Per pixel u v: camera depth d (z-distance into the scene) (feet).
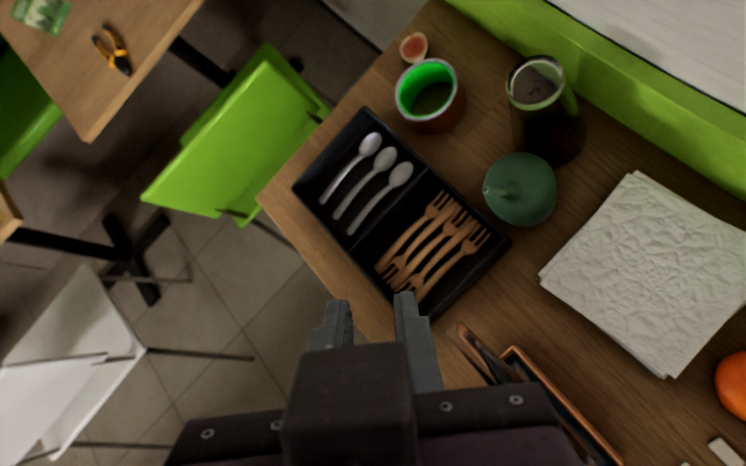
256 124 3.778
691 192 1.933
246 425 0.507
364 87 2.639
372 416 0.385
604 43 1.782
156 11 4.337
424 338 0.692
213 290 6.604
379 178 2.474
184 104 7.404
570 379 1.962
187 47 5.550
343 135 2.506
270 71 3.462
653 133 1.936
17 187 6.788
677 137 1.820
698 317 1.757
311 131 4.611
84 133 4.390
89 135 4.397
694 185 1.934
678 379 1.828
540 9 1.904
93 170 7.246
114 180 7.562
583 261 1.935
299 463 0.392
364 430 0.383
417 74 2.386
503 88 2.323
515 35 2.189
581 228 1.967
